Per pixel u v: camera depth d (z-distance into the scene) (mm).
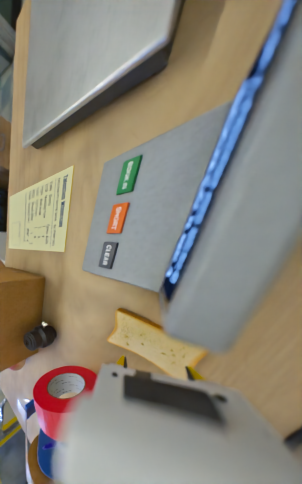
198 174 153
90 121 276
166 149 175
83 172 298
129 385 104
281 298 147
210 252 70
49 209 379
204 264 72
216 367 185
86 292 322
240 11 148
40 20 278
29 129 334
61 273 374
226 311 69
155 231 188
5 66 1871
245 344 166
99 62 206
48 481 333
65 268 361
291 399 148
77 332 353
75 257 335
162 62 182
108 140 255
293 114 52
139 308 245
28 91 323
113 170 235
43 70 285
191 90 178
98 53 206
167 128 197
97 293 302
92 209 291
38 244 428
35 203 420
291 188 54
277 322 150
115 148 248
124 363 174
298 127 52
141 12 166
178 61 183
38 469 349
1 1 1486
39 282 412
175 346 203
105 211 251
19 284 368
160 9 155
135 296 248
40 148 385
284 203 56
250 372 166
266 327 155
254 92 69
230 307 68
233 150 71
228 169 69
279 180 56
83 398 51
